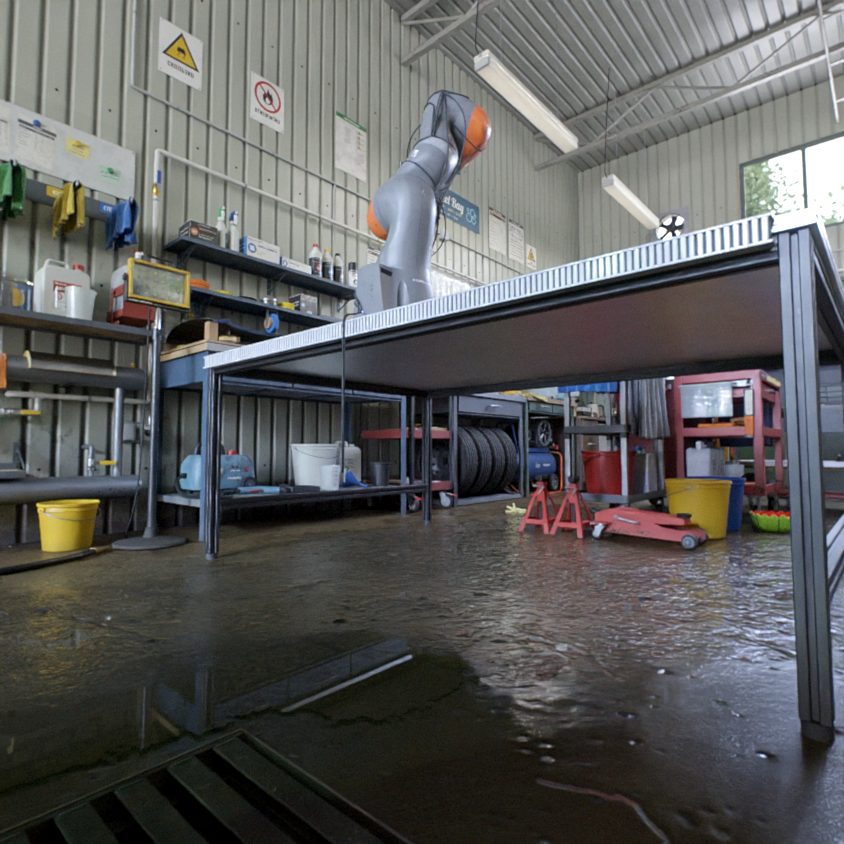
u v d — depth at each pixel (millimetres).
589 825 578
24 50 2397
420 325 1305
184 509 2853
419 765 689
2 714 813
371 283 1440
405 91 4352
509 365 2056
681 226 5977
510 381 2537
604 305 1201
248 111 3247
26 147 2380
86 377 2388
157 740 740
